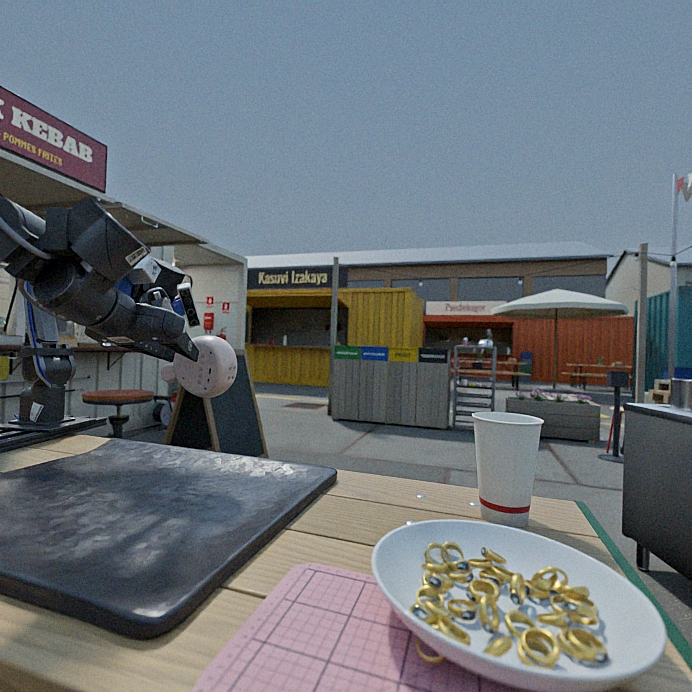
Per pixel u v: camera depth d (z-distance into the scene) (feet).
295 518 1.654
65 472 2.106
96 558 1.291
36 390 2.889
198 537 1.457
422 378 16.664
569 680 0.703
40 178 8.639
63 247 1.301
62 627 0.980
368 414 17.360
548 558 1.235
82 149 12.310
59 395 2.970
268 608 1.067
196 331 22.051
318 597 1.122
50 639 0.939
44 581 1.073
